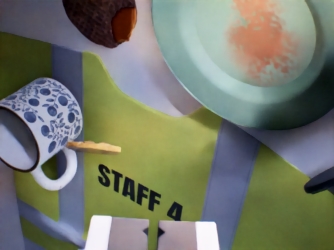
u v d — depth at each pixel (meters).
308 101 0.543
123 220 0.150
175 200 0.747
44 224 0.940
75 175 0.835
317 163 0.598
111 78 0.688
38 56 0.735
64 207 0.897
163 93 0.659
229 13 0.550
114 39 0.647
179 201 0.744
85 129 0.765
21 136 0.754
